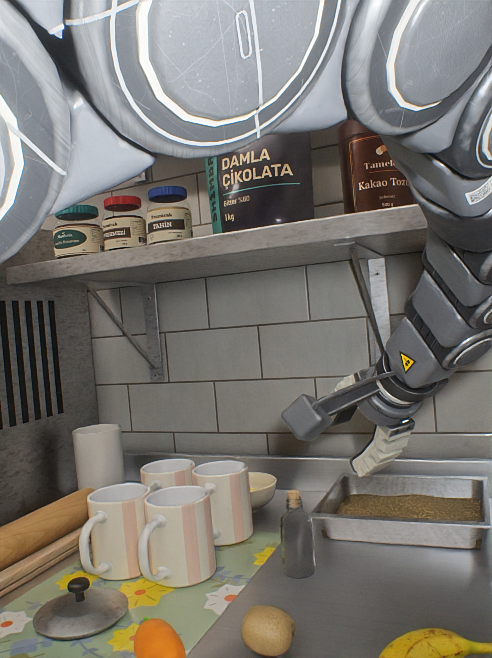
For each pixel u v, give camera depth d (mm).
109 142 92
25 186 84
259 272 994
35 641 541
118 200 894
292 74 96
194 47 81
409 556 668
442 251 280
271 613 494
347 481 890
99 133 90
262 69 91
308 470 955
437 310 327
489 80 140
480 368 854
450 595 567
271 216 776
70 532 789
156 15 76
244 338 1011
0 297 930
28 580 682
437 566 635
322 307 951
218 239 723
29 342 984
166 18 76
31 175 83
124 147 94
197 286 1045
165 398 1085
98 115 93
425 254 318
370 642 498
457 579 599
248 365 1011
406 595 576
